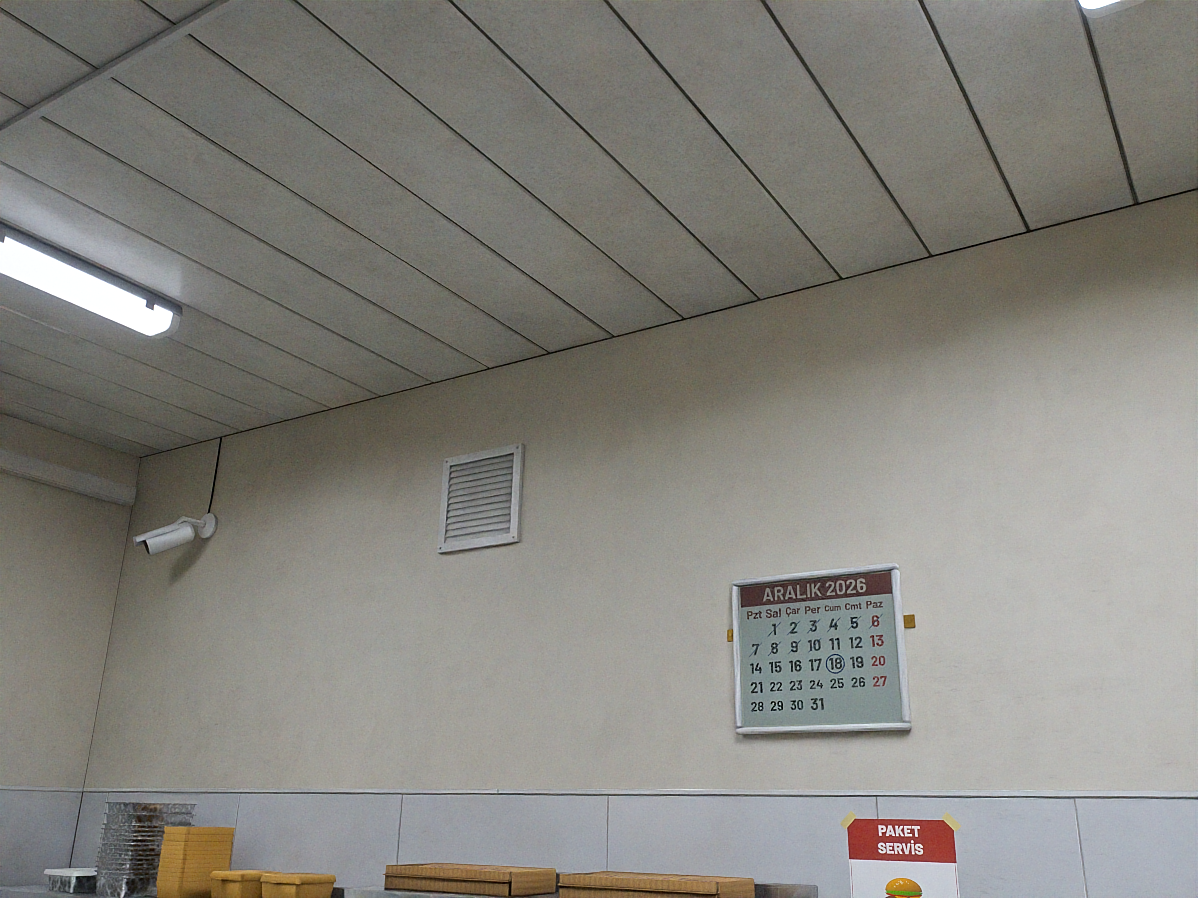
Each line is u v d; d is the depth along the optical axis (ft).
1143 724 5.893
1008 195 6.693
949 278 7.312
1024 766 6.155
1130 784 5.841
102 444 11.574
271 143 6.307
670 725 7.452
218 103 5.959
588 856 7.493
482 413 9.327
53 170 6.614
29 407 10.552
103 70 5.647
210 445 11.353
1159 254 6.598
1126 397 6.453
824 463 7.409
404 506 9.508
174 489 11.469
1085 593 6.252
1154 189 6.595
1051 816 6.002
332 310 8.387
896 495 7.057
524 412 9.064
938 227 7.061
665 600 7.772
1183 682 5.849
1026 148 6.221
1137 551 6.168
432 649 8.836
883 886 6.371
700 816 7.132
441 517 9.158
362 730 8.989
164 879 8.597
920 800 6.406
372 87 5.805
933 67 5.568
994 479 6.738
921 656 6.657
